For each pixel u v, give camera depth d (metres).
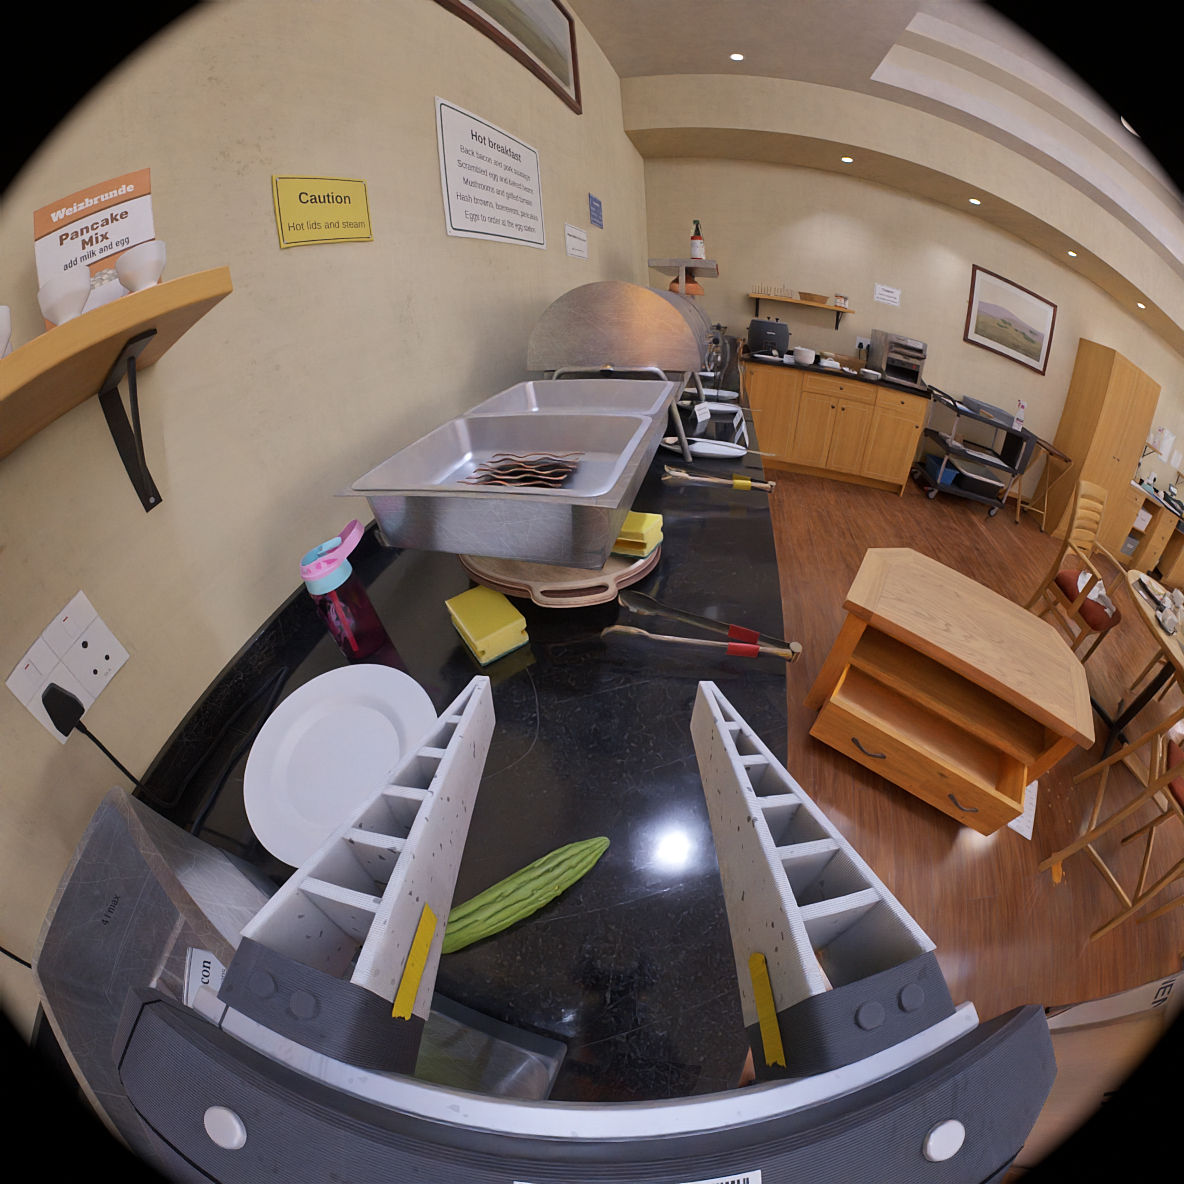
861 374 2.367
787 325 2.424
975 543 2.178
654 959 0.244
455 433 0.592
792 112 1.059
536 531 0.395
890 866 0.892
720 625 0.476
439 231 0.639
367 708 0.442
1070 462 1.801
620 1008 0.213
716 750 0.089
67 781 0.171
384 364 0.648
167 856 0.124
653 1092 0.152
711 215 2.195
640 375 0.838
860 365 2.402
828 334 2.563
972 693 0.965
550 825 0.343
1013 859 0.736
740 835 0.068
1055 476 2.121
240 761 0.379
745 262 2.396
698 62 0.884
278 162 0.240
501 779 0.381
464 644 0.526
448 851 0.070
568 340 0.810
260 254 0.315
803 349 2.396
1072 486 1.889
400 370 0.695
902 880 0.845
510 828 0.341
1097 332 1.136
